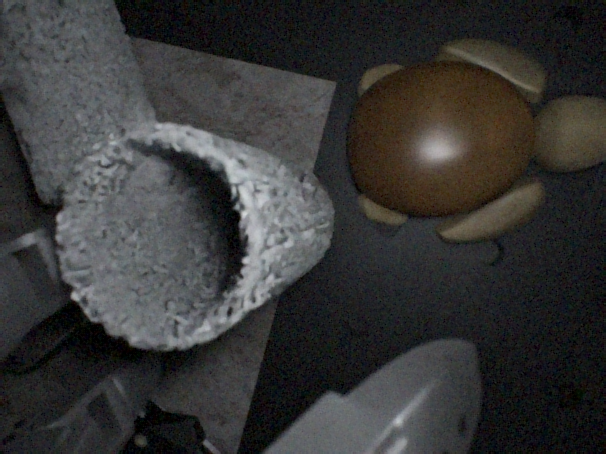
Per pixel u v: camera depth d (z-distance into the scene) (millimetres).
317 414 74
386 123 188
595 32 197
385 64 212
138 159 128
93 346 262
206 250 200
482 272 213
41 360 261
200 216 198
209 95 237
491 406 215
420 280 219
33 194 265
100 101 194
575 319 205
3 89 197
